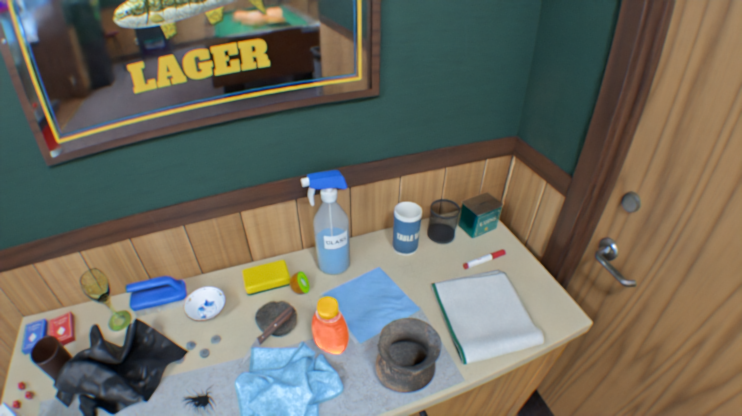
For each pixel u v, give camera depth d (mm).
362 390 730
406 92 874
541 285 934
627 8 605
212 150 791
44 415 624
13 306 801
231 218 914
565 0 761
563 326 832
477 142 1046
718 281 616
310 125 842
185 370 752
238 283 952
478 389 884
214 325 849
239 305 897
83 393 631
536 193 1065
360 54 758
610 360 963
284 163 877
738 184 543
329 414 689
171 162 770
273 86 736
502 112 1013
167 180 790
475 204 1054
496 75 929
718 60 518
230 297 915
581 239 971
